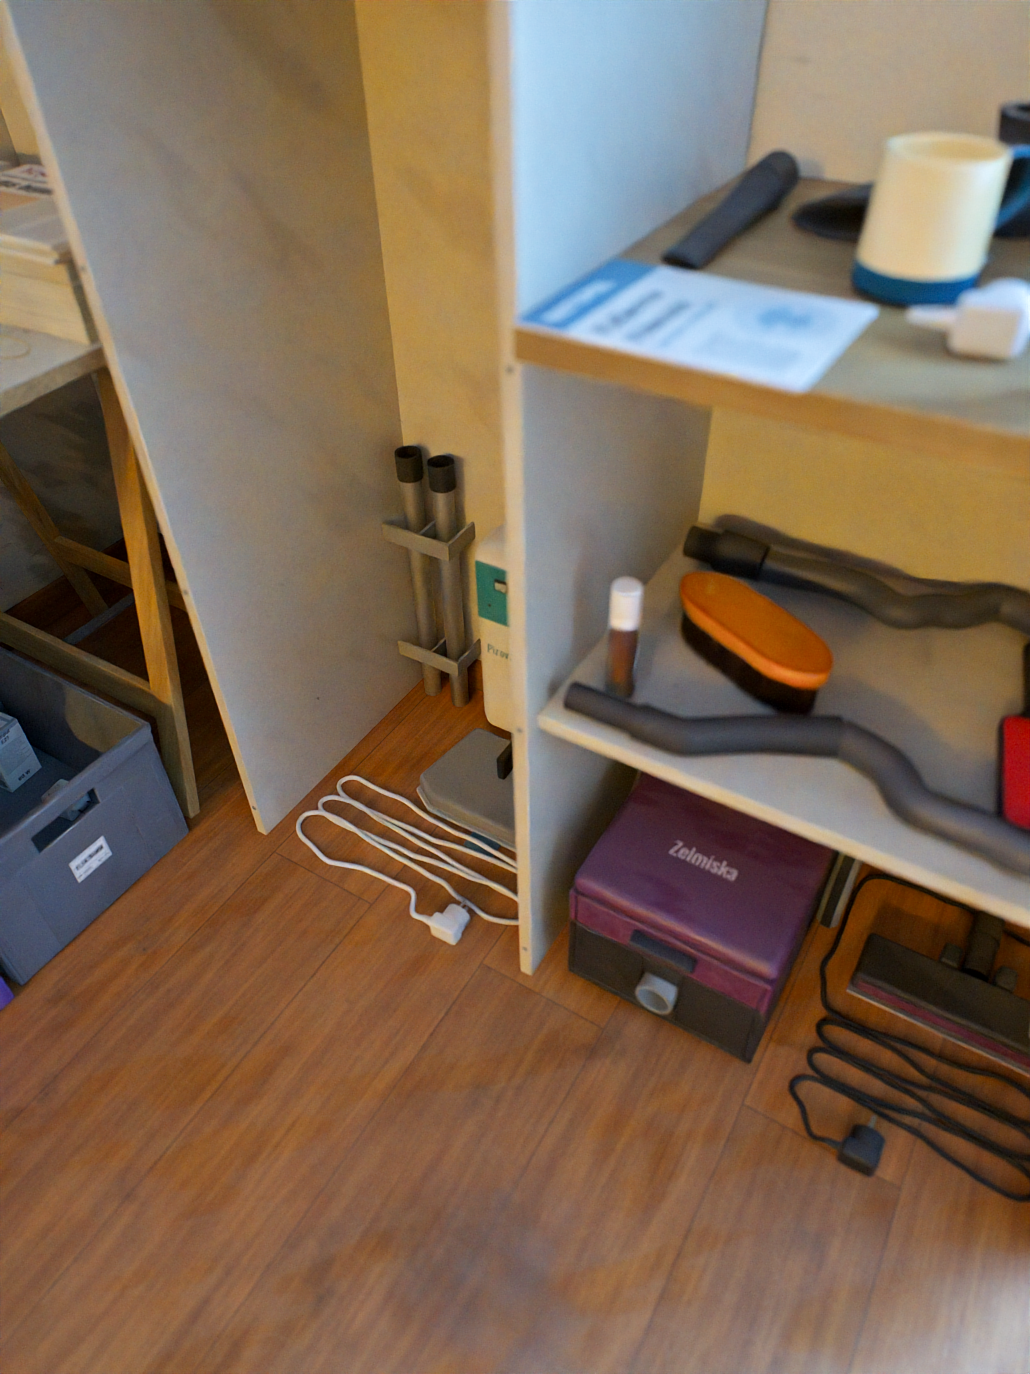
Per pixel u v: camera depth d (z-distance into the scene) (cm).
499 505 141.6
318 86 107.1
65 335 103.7
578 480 87.2
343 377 127.5
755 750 91.4
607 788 130.0
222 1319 100.0
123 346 96.7
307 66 104.9
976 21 81.2
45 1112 116.8
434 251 121.4
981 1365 95.5
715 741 90.6
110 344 95.7
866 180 92.6
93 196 88.5
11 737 151.7
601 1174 109.8
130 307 95.9
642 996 117.3
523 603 86.2
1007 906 79.9
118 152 89.2
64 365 99.9
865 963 124.8
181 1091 118.3
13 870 120.9
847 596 108.6
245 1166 111.4
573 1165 110.6
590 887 111.6
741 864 112.7
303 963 131.3
